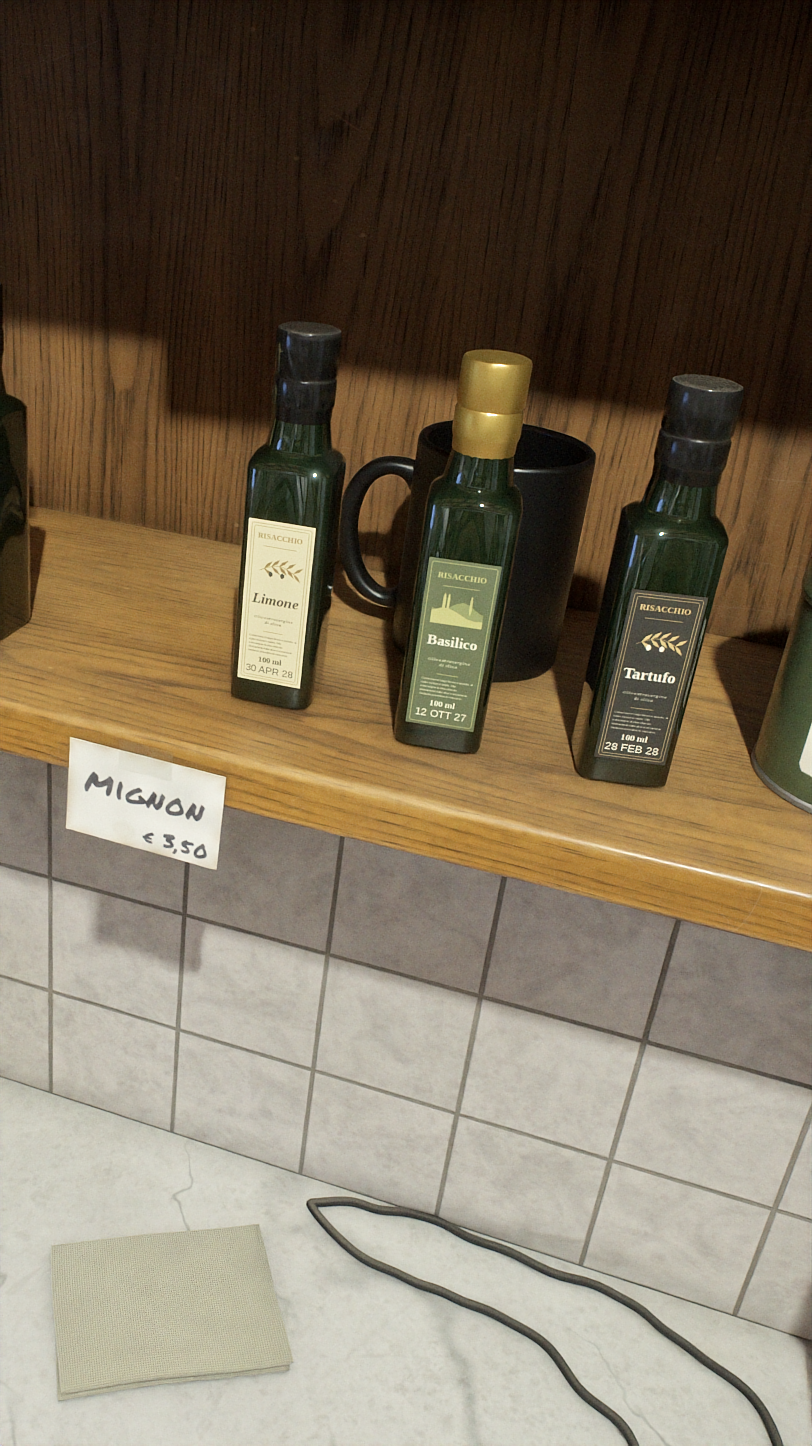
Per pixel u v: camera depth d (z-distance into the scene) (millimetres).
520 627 562
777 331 579
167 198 647
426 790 484
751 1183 784
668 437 446
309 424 487
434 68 580
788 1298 812
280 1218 879
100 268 675
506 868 476
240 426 686
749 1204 791
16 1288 816
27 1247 844
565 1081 799
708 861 453
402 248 619
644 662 473
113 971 891
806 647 480
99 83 634
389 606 611
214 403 686
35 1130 935
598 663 485
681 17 540
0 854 880
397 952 800
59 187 664
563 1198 840
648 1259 838
